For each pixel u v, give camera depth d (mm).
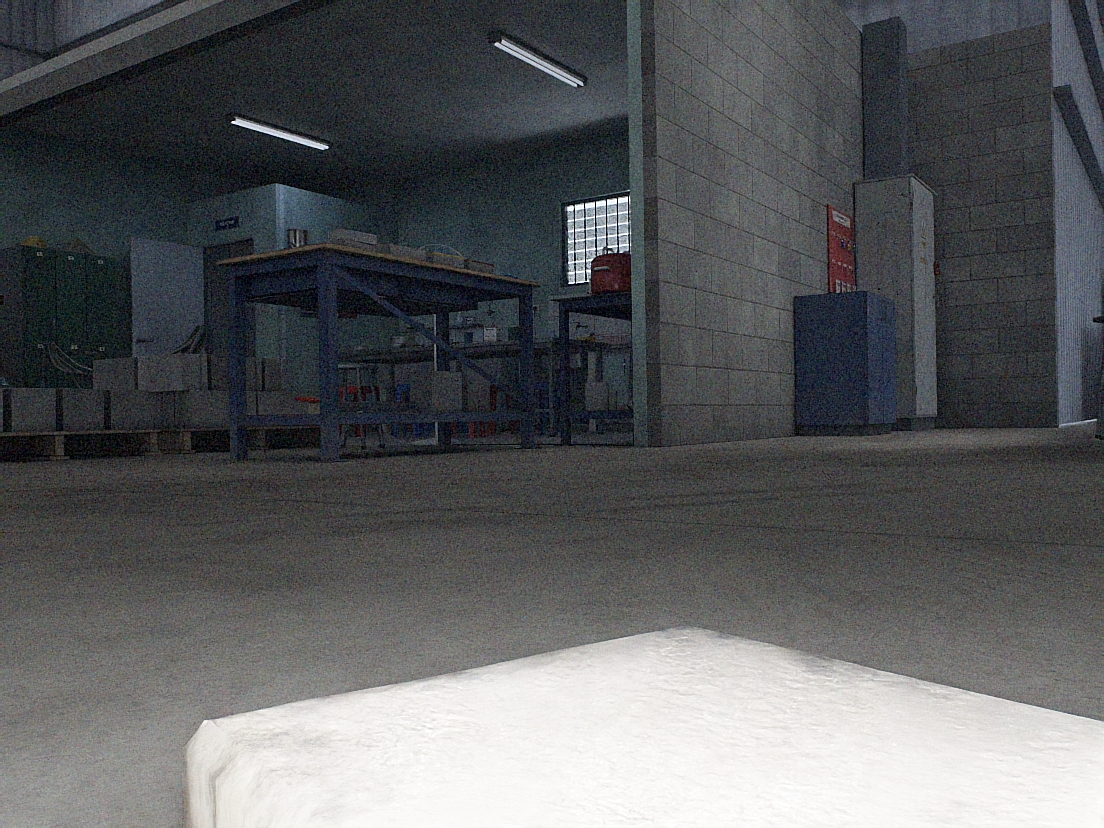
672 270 4624
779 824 123
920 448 3885
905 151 7350
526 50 7200
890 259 7018
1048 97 7292
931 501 1659
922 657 619
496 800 132
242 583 943
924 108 7806
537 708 173
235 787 148
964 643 655
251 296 3891
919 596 821
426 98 8351
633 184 4575
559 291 9864
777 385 5784
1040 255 7331
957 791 133
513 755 150
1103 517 1379
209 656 653
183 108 8511
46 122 8843
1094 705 514
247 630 732
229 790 148
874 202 7081
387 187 11242
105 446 4734
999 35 7484
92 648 682
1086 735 154
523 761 147
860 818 125
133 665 632
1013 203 7435
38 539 1327
